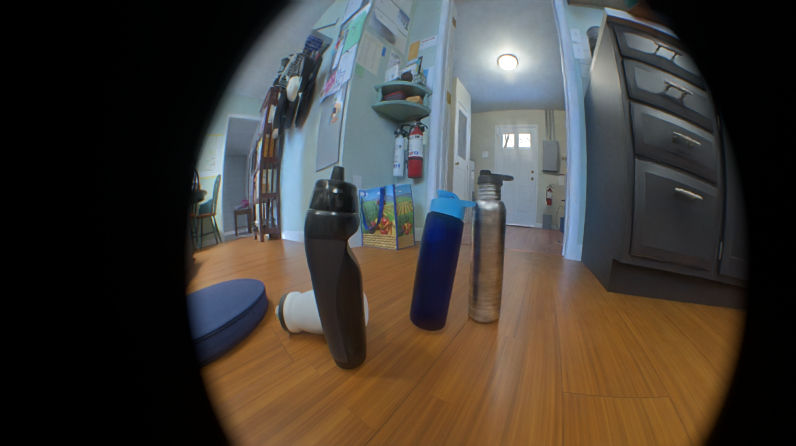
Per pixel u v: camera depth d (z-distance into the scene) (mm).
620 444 125
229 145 2230
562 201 3890
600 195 697
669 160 338
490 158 4330
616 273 544
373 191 1005
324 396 178
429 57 1152
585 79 797
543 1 1086
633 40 274
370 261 819
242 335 194
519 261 940
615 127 467
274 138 1264
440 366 271
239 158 3082
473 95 3433
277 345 227
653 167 369
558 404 200
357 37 766
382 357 273
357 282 227
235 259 683
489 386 238
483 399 217
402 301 470
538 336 349
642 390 182
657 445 100
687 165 306
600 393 202
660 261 414
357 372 233
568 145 995
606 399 189
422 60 1178
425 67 1182
